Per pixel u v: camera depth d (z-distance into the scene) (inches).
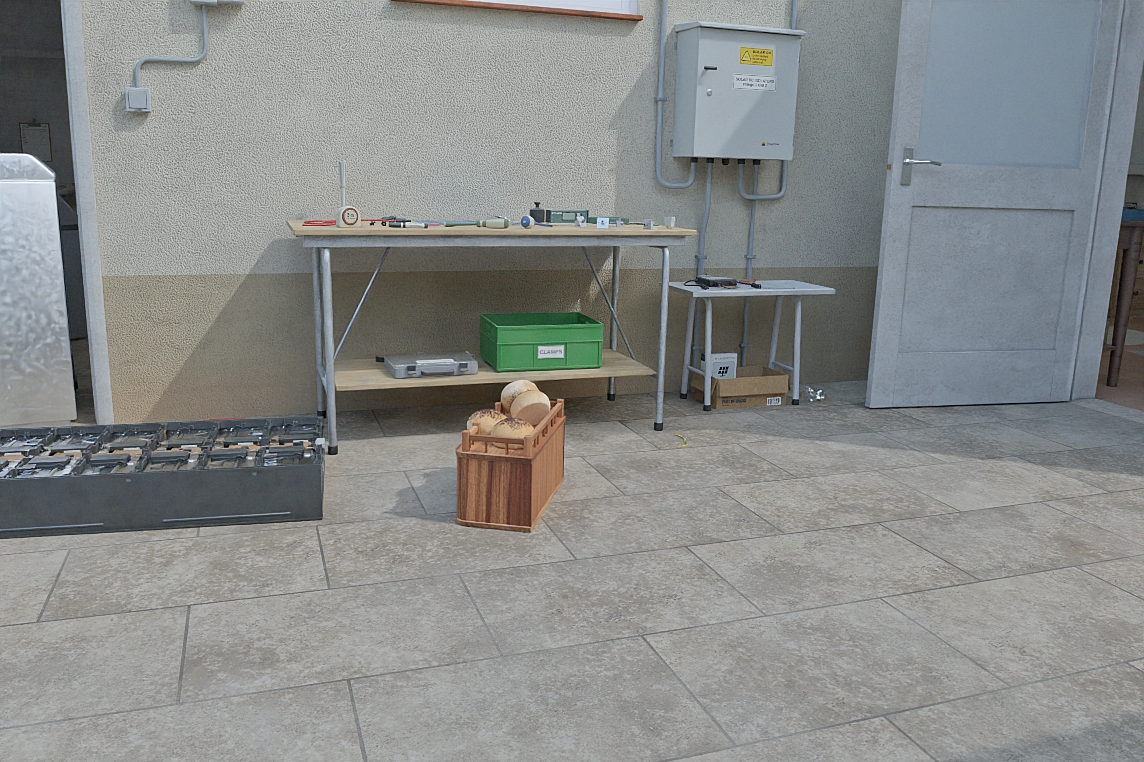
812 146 159.13
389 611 77.81
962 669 70.39
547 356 131.33
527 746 59.80
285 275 134.94
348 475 112.27
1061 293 154.37
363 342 140.84
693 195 153.71
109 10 120.18
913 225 145.74
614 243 126.90
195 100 125.96
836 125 159.80
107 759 57.07
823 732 61.99
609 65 144.19
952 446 130.76
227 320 133.60
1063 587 85.19
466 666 69.41
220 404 135.81
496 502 95.77
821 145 159.67
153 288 129.36
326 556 88.56
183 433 108.93
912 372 150.94
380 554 89.37
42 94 293.41
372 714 62.89
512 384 106.68
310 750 58.73
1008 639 75.19
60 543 89.71
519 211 144.49
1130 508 106.73
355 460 118.15
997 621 78.30
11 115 291.78
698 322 157.92
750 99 144.81
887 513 103.63
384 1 131.26
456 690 66.13
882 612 79.63
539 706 64.39
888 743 60.85
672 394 158.26
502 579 84.55
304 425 113.91
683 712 64.05
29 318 123.00
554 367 132.01
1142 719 63.90
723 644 73.61
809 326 166.83
